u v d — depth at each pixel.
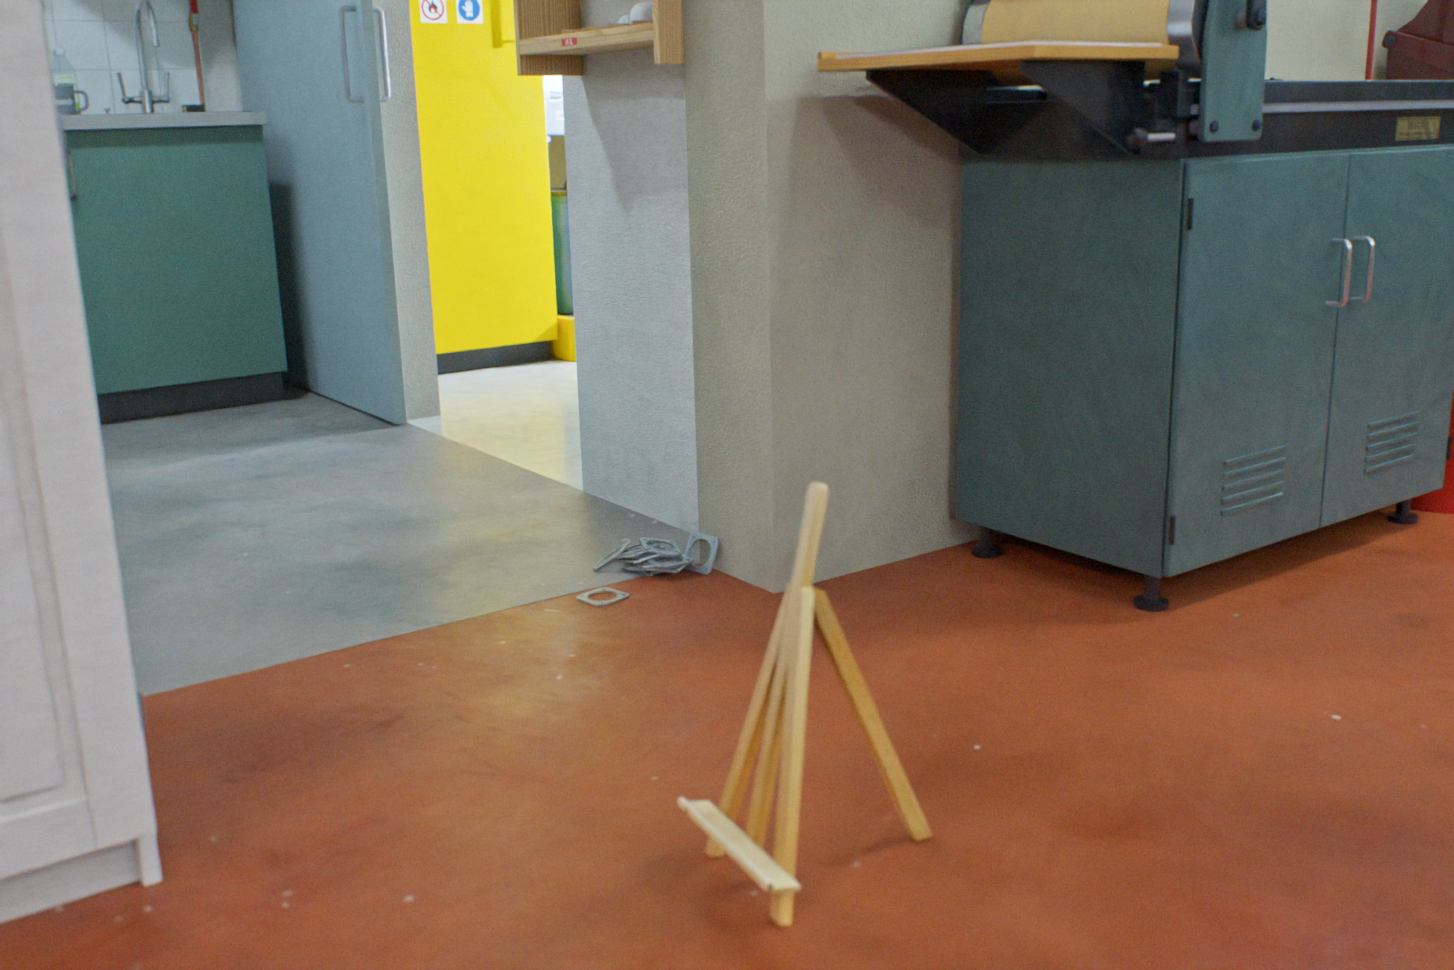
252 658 2.302
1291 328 2.425
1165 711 2.013
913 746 1.923
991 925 1.494
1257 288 2.344
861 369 2.576
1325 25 3.212
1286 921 1.485
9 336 1.406
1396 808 1.717
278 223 4.596
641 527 2.989
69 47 4.403
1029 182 2.452
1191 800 1.752
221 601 2.585
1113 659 2.208
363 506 3.211
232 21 4.685
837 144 2.443
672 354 2.883
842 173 2.462
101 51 4.459
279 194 4.540
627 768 1.879
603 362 3.119
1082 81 2.111
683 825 1.723
